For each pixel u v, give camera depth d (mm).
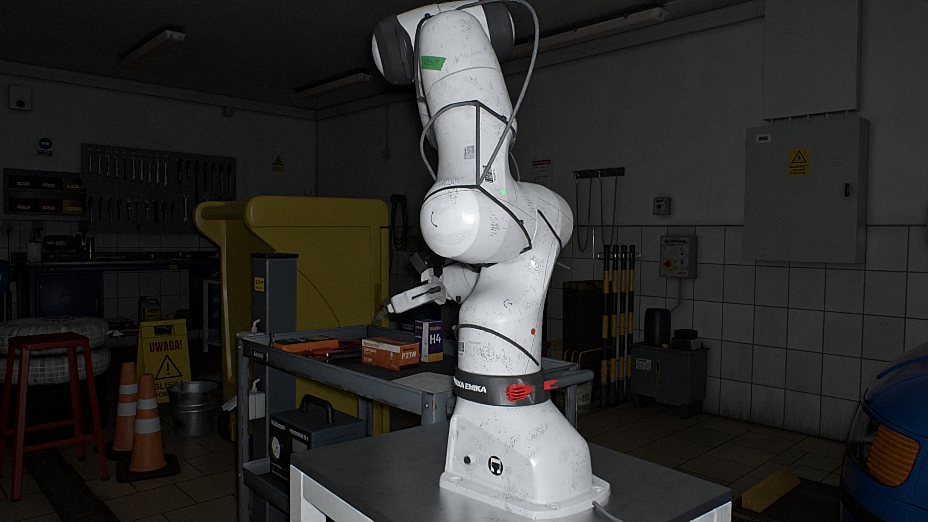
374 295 3036
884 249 3408
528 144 5225
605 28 4201
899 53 3342
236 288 3214
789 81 3668
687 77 4215
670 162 4314
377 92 6598
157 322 3908
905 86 3325
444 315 6001
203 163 6670
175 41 4566
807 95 3598
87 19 4399
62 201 5627
